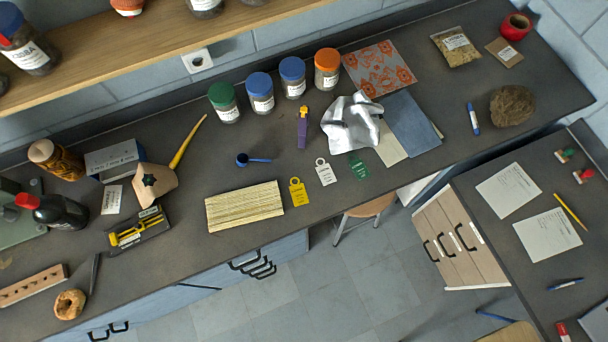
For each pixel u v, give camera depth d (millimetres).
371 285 1817
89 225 1041
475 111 1164
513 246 1153
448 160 1099
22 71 741
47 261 1003
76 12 779
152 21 785
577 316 1068
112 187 1084
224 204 1048
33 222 1029
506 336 1305
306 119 991
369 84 1210
